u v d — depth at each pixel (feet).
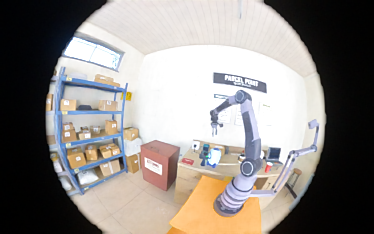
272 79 3.031
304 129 1.874
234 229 0.381
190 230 0.532
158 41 4.211
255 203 0.829
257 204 0.771
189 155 3.314
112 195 2.073
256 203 0.815
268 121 3.310
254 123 1.048
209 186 1.735
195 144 3.951
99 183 2.089
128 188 3.107
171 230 1.306
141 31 2.955
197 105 4.606
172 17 2.182
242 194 0.784
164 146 4.582
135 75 5.670
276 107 3.085
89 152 2.170
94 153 2.400
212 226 0.582
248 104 1.148
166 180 3.621
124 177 3.814
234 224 0.501
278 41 1.225
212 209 1.002
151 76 5.554
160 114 5.348
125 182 3.449
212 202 1.197
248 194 0.783
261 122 3.476
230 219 0.654
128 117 5.918
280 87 2.843
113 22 1.322
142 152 4.004
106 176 2.796
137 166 4.922
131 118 6.234
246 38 2.530
